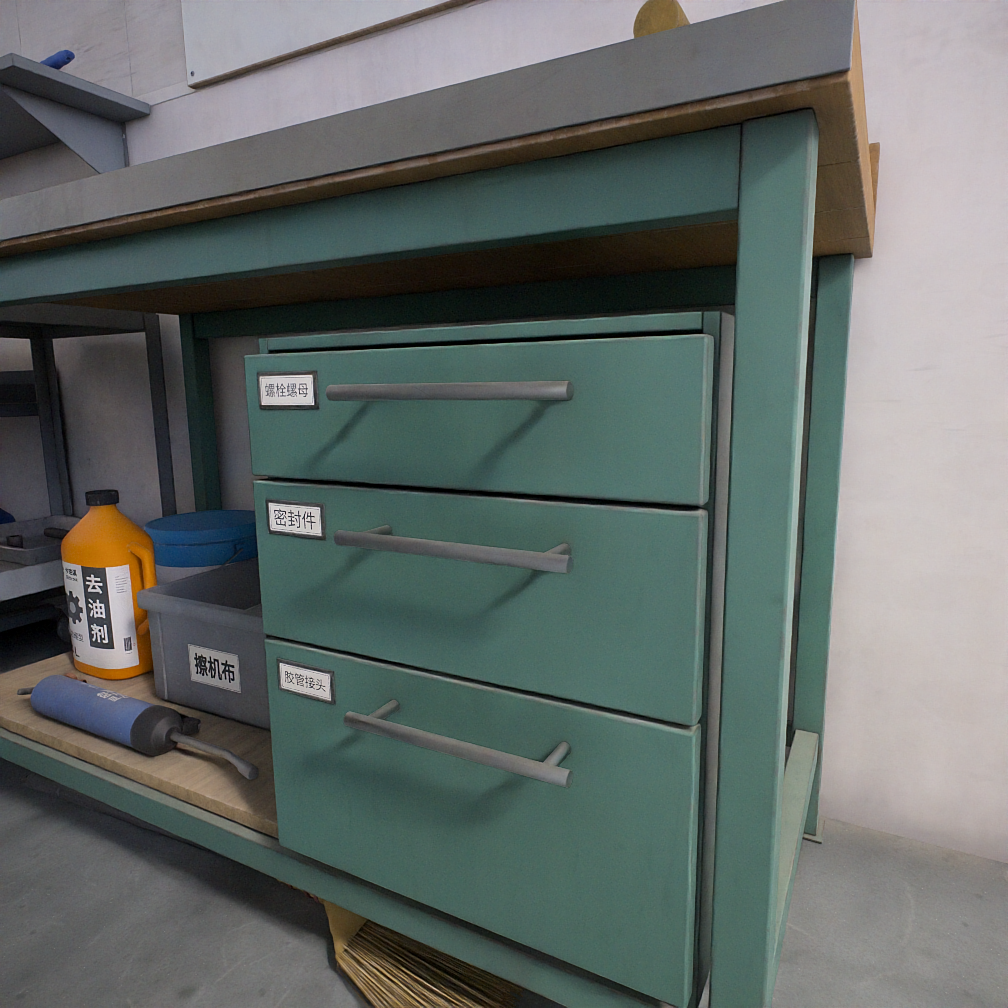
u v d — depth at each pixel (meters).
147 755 0.895
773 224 0.418
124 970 0.781
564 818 0.540
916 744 0.965
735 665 0.469
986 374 0.865
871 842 0.980
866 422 0.936
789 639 0.474
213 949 0.809
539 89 0.443
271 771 0.854
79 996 0.748
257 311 1.351
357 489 0.590
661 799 0.498
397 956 0.759
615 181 0.464
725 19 0.387
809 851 0.963
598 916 0.538
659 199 0.452
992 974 0.760
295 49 1.263
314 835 0.680
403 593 0.582
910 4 0.847
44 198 0.700
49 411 1.731
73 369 1.755
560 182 0.482
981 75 0.825
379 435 0.570
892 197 0.884
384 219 0.554
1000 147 0.826
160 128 1.483
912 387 0.905
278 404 0.615
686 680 0.476
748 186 0.421
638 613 0.486
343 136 0.519
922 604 0.936
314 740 0.660
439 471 0.547
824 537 0.923
